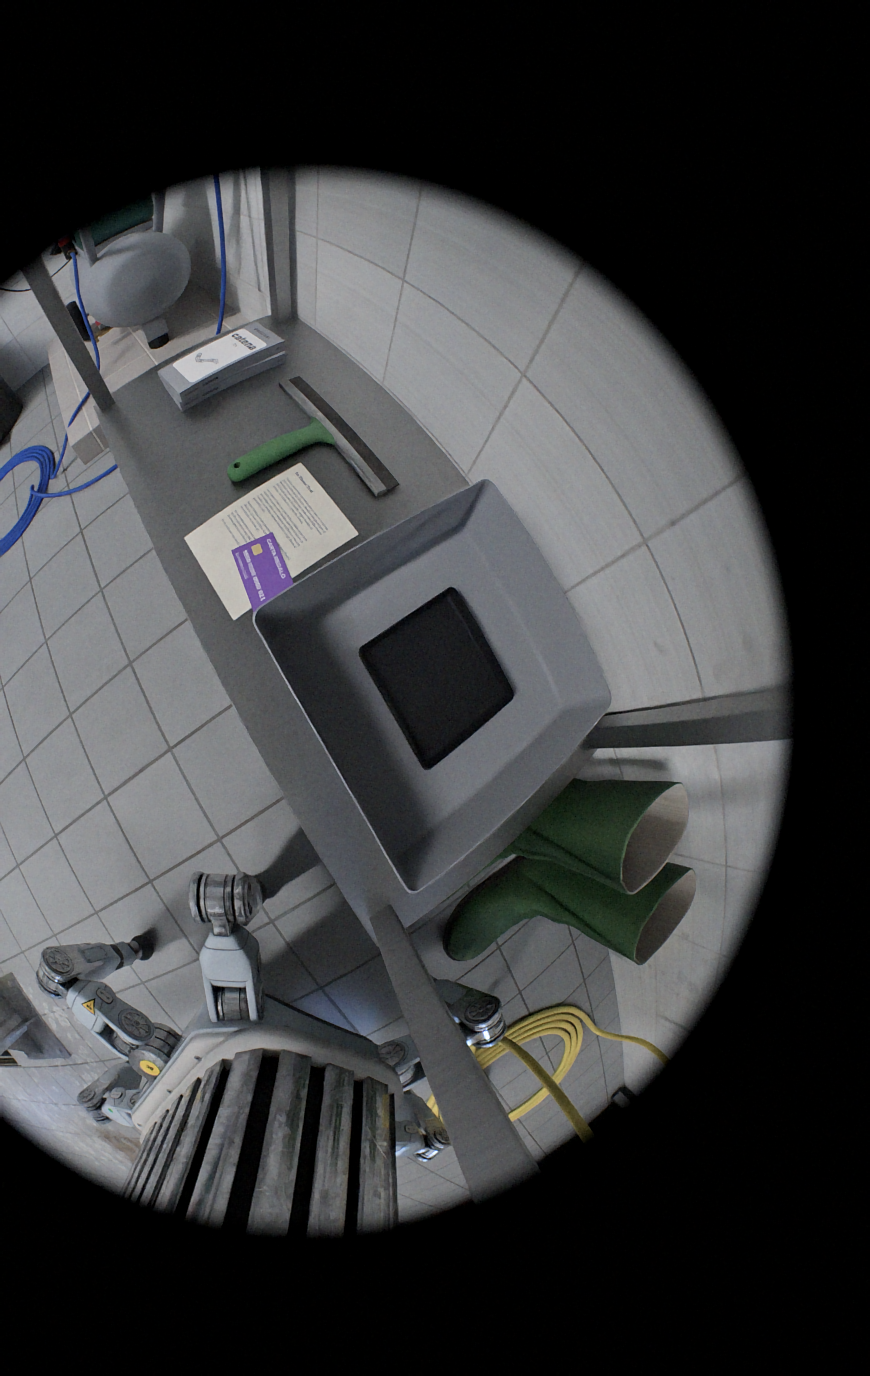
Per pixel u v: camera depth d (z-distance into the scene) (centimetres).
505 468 36.7
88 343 62.8
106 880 58.6
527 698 41.5
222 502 43.8
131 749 60.8
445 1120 10.4
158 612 63.0
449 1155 49.7
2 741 60.7
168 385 42.4
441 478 44.3
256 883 43.9
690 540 17.1
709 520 13.9
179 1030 55.6
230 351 42.0
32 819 59.3
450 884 39.7
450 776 40.7
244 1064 25.9
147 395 46.0
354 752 40.9
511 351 23.4
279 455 42.6
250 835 59.7
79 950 40.4
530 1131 49.2
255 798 60.3
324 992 57.0
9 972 54.9
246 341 42.2
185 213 35.8
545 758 34.4
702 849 24.8
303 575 42.9
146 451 44.8
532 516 37.4
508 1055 54.3
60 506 65.4
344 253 27.9
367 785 40.6
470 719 40.8
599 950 56.6
